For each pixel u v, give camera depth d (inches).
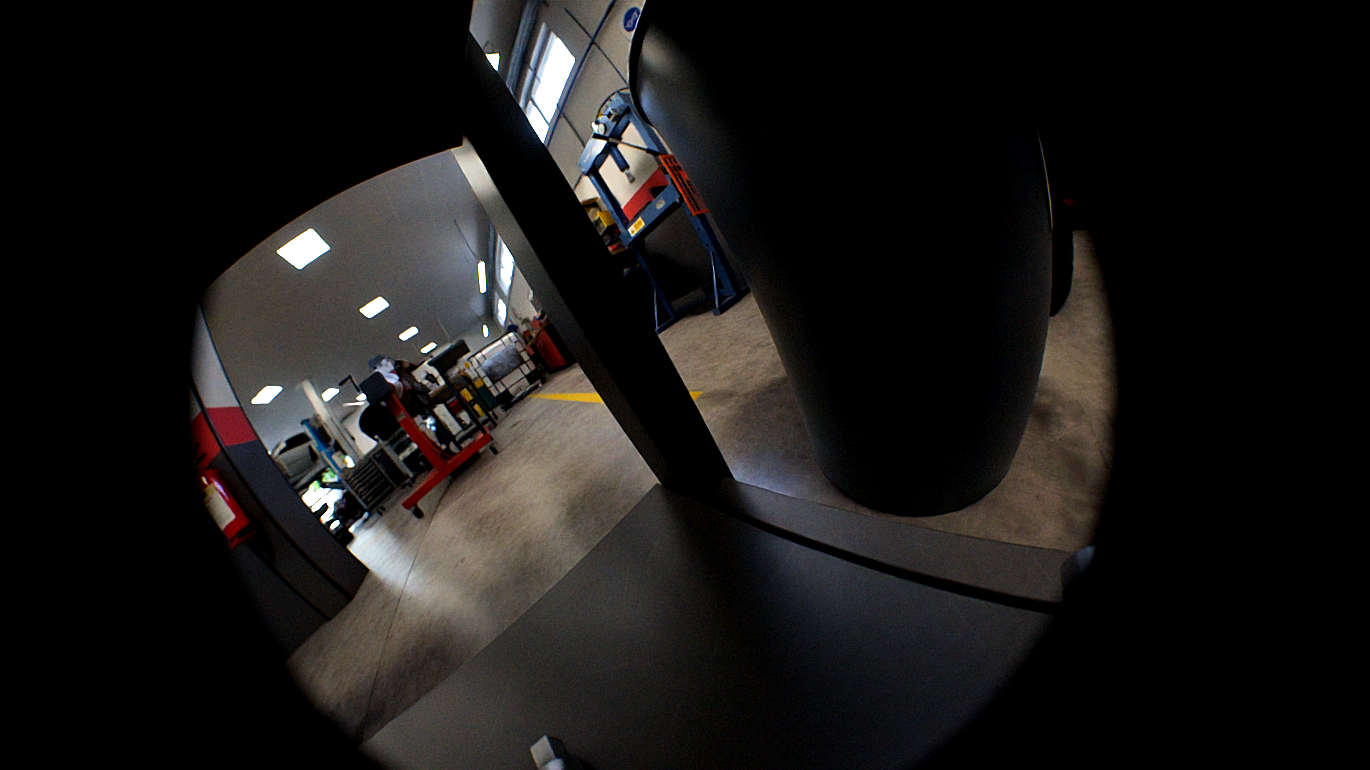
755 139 4.58
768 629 3.56
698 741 2.24
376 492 110.09
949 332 4.20
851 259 4.99
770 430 18.25
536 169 5.15
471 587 18.12
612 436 32.80
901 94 2.08
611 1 30.97
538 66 62.12
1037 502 3.88
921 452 6.25
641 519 8.07
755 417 20.62
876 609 2.79
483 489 42.12
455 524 33.98
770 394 22.22
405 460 157.60
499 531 25.35
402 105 2.25
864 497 9.42
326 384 176.15
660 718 2.79
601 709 3.20
